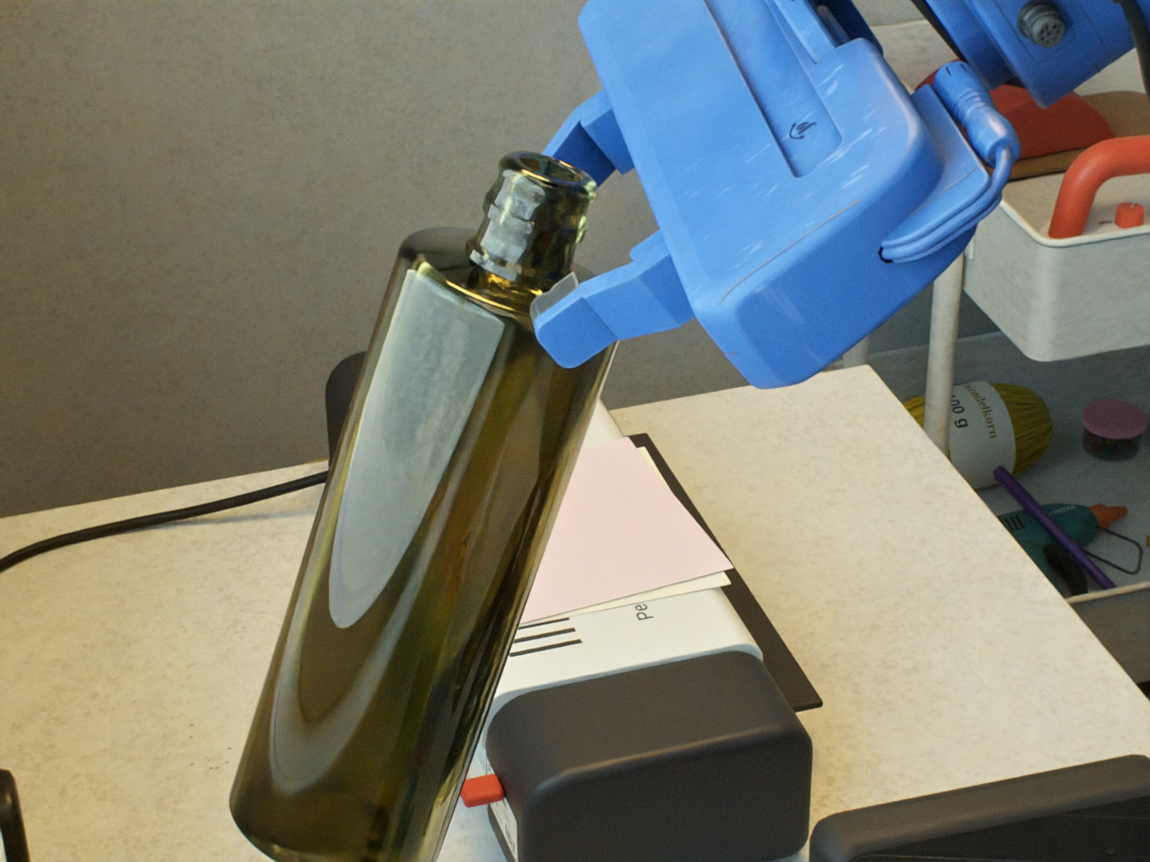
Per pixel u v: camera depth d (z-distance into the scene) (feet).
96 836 3.683
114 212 5.836
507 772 3.471
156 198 5.851
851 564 4.246
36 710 3.937
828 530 4.333
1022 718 3.889
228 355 6.117
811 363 2.114
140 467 6.199
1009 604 4.143
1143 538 6.335
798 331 2.095
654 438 4.593
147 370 6.070
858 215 2.059
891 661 4.016
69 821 3.712
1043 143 5.955
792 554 4.273
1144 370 6.889
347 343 6.202
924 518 4.361
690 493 4.437
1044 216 5.832
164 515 4.351
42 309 5.904
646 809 3.460
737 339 2.094
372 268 6.118
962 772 3.782
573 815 3.424
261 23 5.713
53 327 5.936
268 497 4.358
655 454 4.329
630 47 2.469
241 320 6.080
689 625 3.674
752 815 3.527
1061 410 6.861
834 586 4.193
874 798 3.734
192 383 6.126
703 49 2.379
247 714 3.922
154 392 6.106
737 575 4.021
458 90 5.949
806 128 2.190
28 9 5.530
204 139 5.813
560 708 3.512
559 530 3.874
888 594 4.171
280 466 6.322
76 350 5.984
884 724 3.881
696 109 2.309
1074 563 6.112
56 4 5.544
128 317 5.983
